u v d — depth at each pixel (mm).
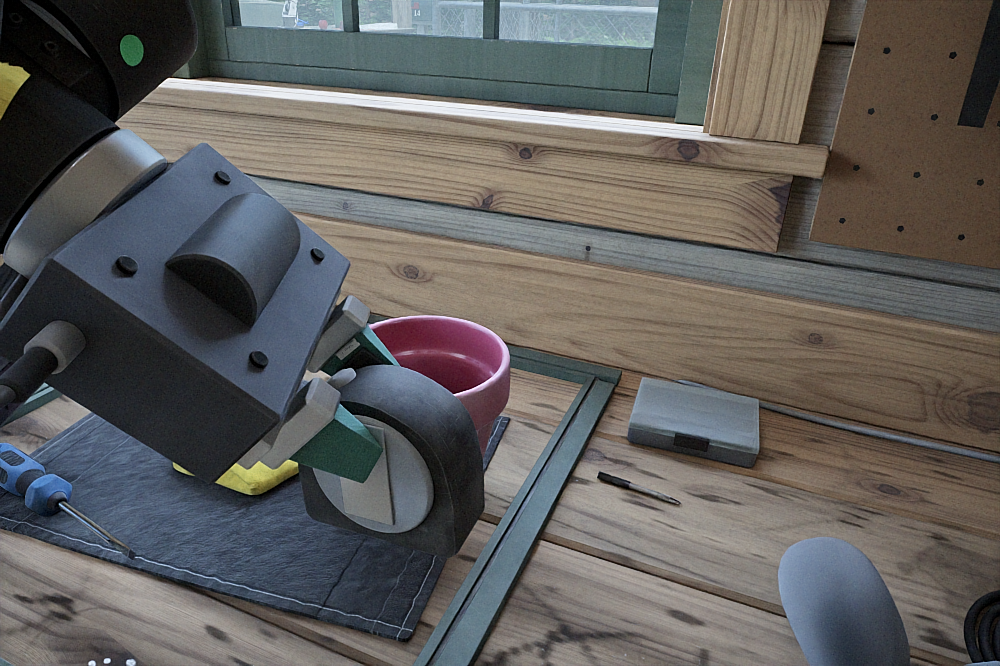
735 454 612
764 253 710
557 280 759
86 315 179
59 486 522
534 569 500
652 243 740
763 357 700
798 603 402
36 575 477
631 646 442
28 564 486
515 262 771
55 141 194
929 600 481
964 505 577
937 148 578
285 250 237
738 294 684
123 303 181
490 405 493
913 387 652
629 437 643
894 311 668
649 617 463
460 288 816
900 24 552
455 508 249
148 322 183
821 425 683
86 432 627
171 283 199
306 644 435
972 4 528
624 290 732
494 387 491
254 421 199
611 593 482
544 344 801
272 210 240
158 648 428
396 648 435
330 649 439
